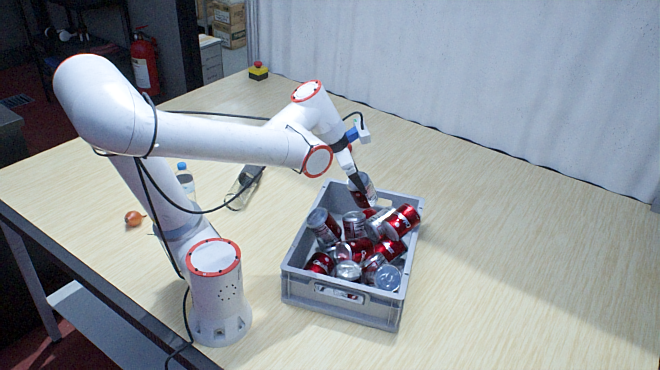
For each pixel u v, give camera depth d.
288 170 1.673
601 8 1.458
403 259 1.333
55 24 3.823
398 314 1.097
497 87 1.758
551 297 1.251
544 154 1.763
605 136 1.616
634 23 1.426
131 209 1.452
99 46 3.292
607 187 1.679
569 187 1.680
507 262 1.350
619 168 1.627
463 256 1.361
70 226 1.375
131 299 1.175
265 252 1.331
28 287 1.811
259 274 1.261
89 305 1.882
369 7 1.920
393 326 1.123
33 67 4.275
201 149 0.820
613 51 1.492
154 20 3.027
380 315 1.129
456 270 1.313
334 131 1.127
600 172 1.679
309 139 1.000
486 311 1.200
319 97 1.074
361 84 2.115
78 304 1.883
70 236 1.342
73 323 1.810
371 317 1.136
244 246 1.346
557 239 1.445
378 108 2.099
